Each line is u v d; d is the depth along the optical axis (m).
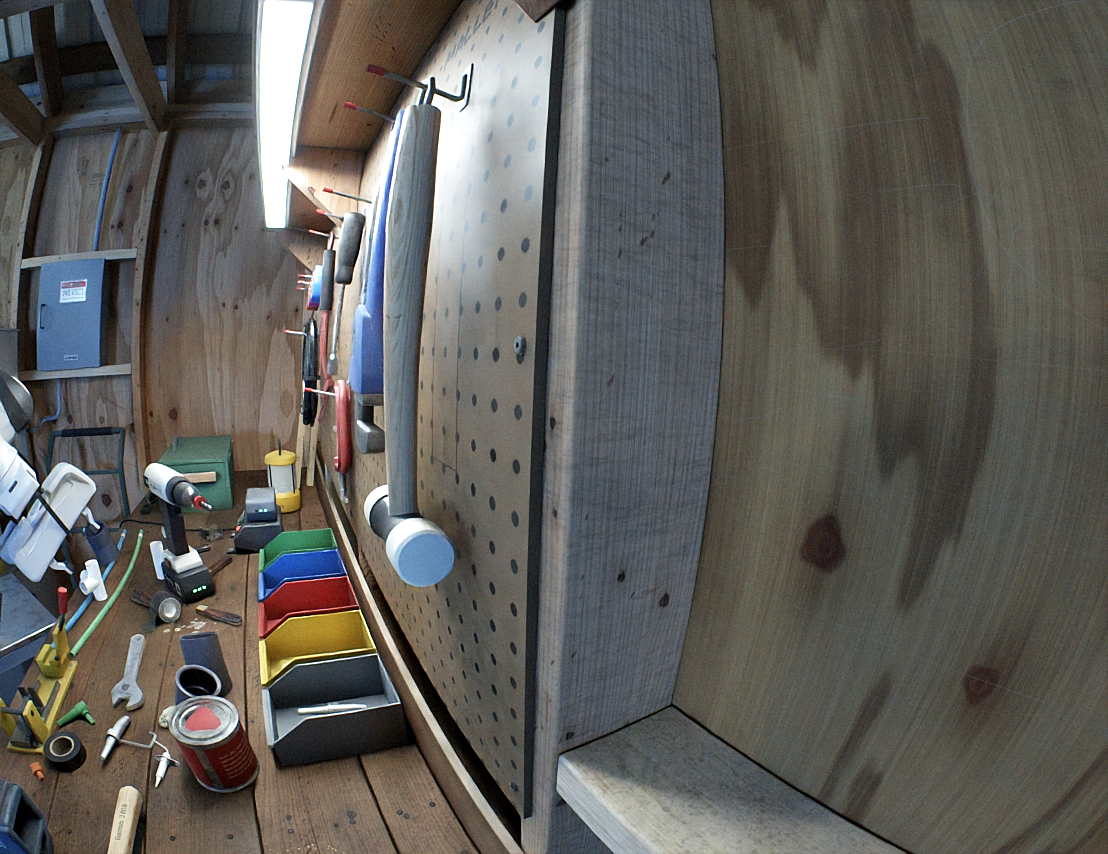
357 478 0.656
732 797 0.181
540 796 0.237
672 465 0.226
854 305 0.170
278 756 0.397
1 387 0.372
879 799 0.140
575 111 0.178
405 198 0.255
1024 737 0.091
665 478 0.225
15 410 0.394
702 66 0.202
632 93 0.182
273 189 0.691
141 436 1.397
